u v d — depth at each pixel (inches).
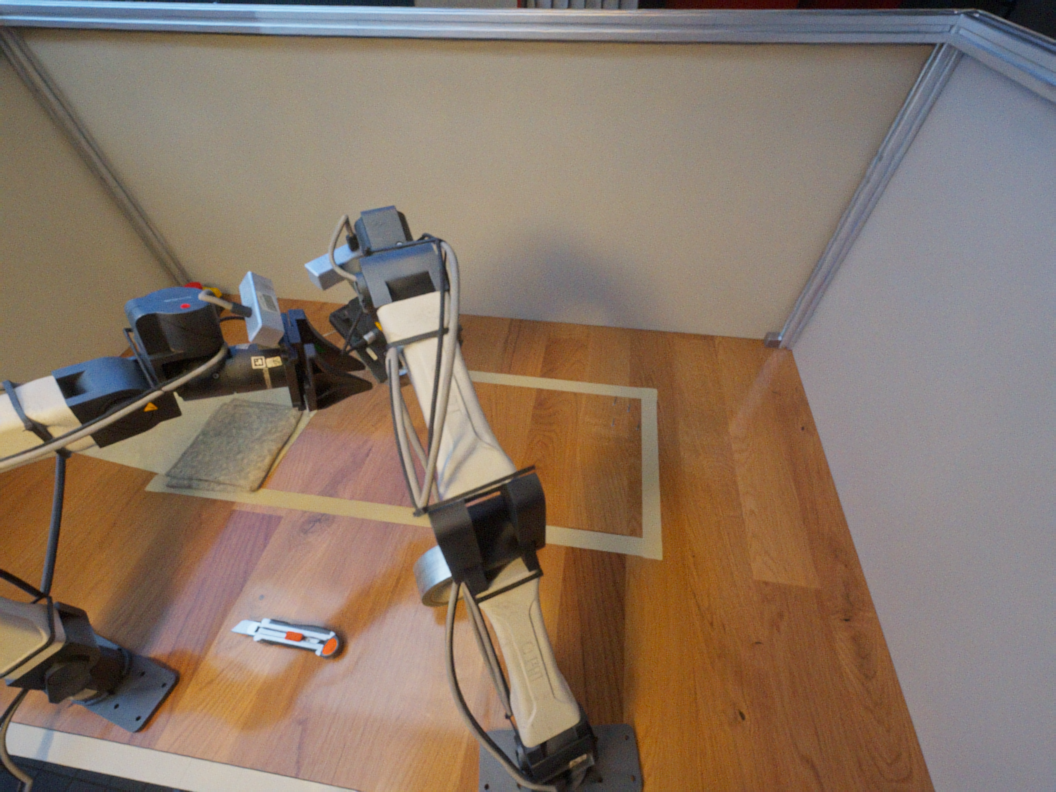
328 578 28.73
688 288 39.71
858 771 22.26
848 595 27.58
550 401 38.07
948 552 22.31
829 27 25.07
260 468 33.30
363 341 21.17
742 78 28.03
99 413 17.02
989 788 19.17
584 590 27.98
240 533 30.81
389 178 36.26
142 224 42.21
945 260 24.51
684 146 31.33
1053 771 16.87
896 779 22.06
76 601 28.11
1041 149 19.86
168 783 22.49
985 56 21.97
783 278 37.66
